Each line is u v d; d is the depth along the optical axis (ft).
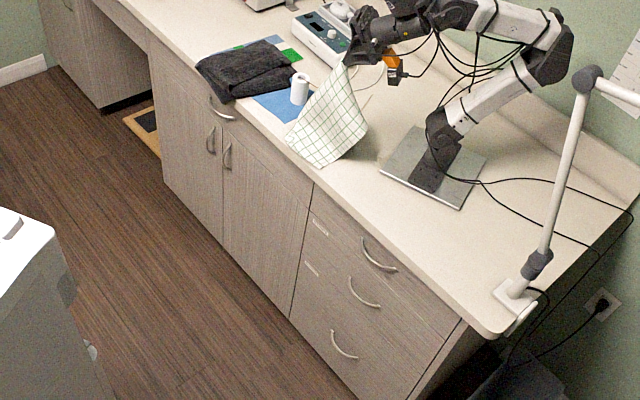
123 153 8.079
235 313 6.657
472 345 5.347
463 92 5.200
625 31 3.952
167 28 5.223
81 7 6.903
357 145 4.534
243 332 6.513
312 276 5.339
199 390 6.009
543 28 3.416
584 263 5.196
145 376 6.027
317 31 5.167
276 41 5.317
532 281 3.872
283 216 5.217
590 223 4.314
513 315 3.668
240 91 4.684
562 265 4.002
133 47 7.853
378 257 4.303
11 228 2.998
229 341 6.418
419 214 4.134
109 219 7.296
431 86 5.194
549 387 5.481
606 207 4.456
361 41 3.600
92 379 4.206
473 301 3.697
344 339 5.442
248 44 5.223
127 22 5.877
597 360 5.610
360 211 4.075
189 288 6.793
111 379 5.954
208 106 5.339
